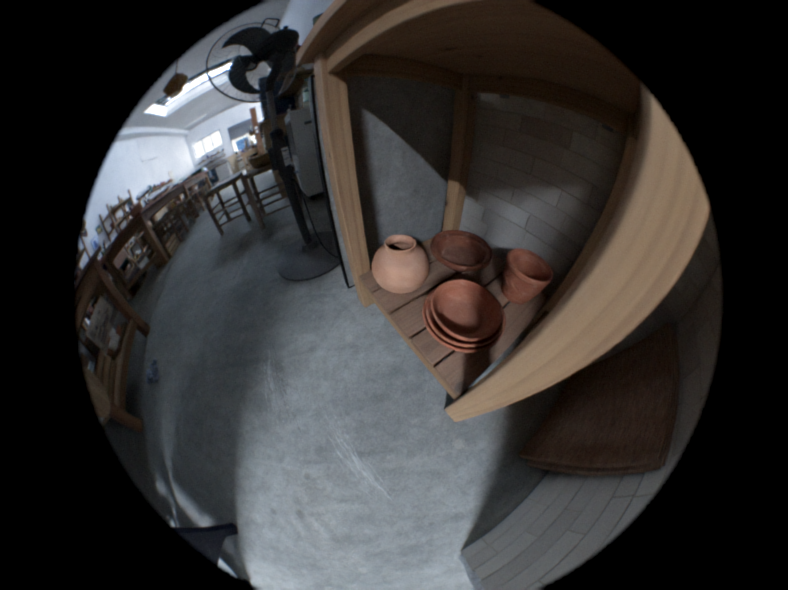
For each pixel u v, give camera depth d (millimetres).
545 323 123
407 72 236
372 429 429
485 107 363
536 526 125
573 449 206
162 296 776
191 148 3783
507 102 302
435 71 251
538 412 416
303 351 576
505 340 410
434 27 76
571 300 94
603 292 71
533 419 405
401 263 420
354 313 674
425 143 459
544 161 340
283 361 549
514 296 455
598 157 205
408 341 465
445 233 626
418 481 335
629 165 120
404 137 414
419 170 529
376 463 369
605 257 64
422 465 363
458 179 540
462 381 356
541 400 438
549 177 356
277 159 512
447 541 201
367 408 467
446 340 352
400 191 556
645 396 117
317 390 495
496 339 358
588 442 184
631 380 185
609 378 270
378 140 387
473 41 98
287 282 789
